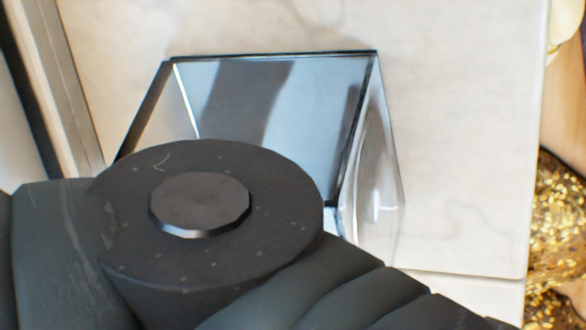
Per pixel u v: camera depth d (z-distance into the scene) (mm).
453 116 371
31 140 384
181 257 70
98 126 412
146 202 75
